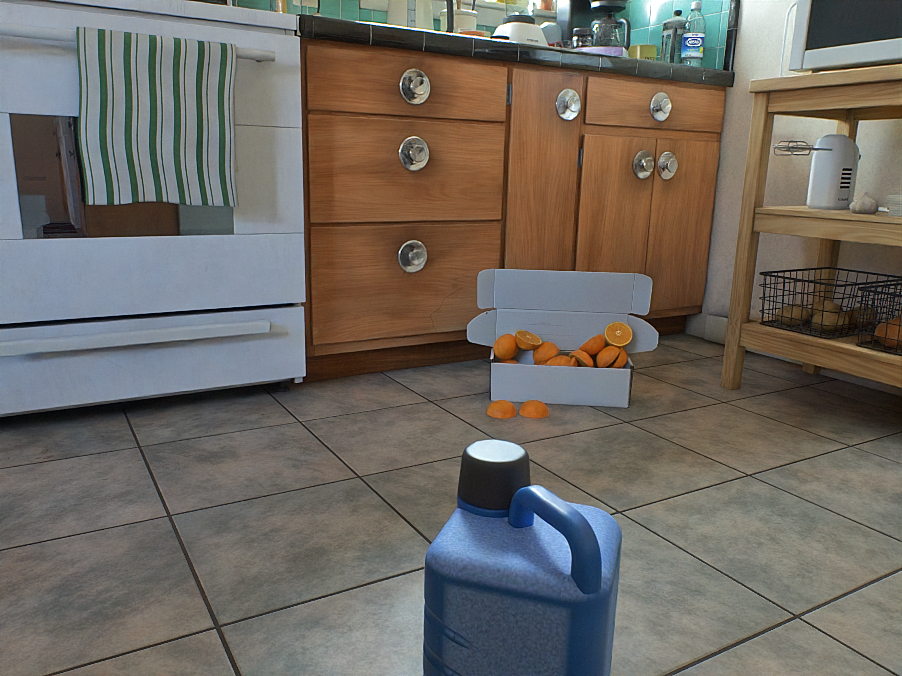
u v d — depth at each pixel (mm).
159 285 1607
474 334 1921
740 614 986
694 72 2331
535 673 665
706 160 2471
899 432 1718
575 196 2233
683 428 1701
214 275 1663
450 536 716
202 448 1508
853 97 1650
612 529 746
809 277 2266
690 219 2493
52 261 1492
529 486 724
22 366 1516
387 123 1861
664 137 2366
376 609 976
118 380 1618
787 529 1227
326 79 1757
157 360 1651
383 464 1451
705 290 2619
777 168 2324
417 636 922
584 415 1774
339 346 1939
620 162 2281
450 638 687
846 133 2036
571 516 660
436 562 686
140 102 1450
